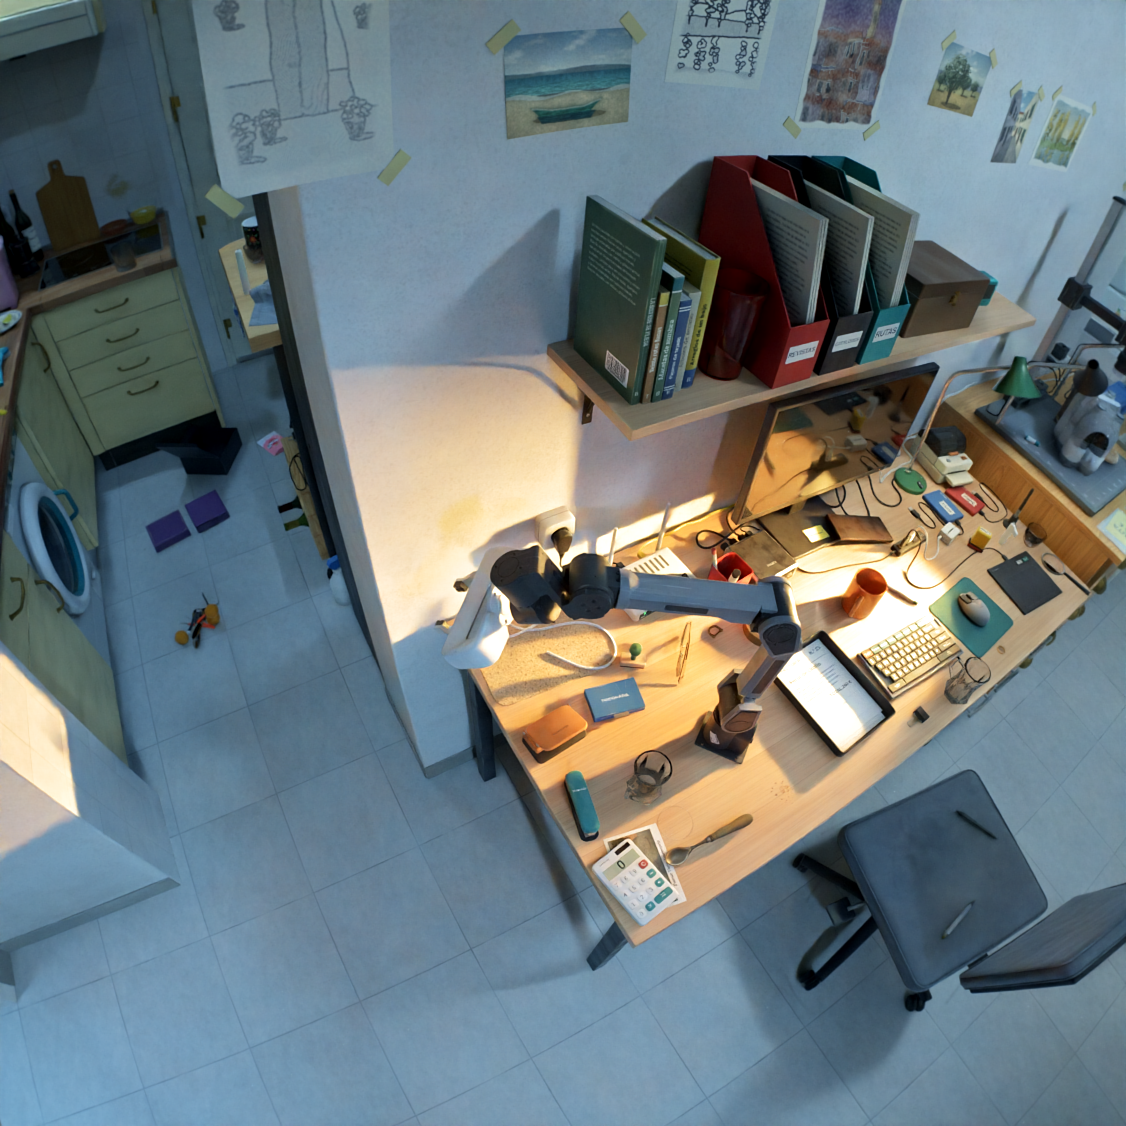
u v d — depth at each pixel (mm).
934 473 1799
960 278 1107
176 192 2407
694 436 1398
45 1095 1210
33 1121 1160
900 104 966
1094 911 1047
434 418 1013
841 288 957
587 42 677
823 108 906
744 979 1624
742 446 1522
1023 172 1277
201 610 2217
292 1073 1378
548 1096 1411
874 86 911
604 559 917
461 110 678
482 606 975
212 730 1960
